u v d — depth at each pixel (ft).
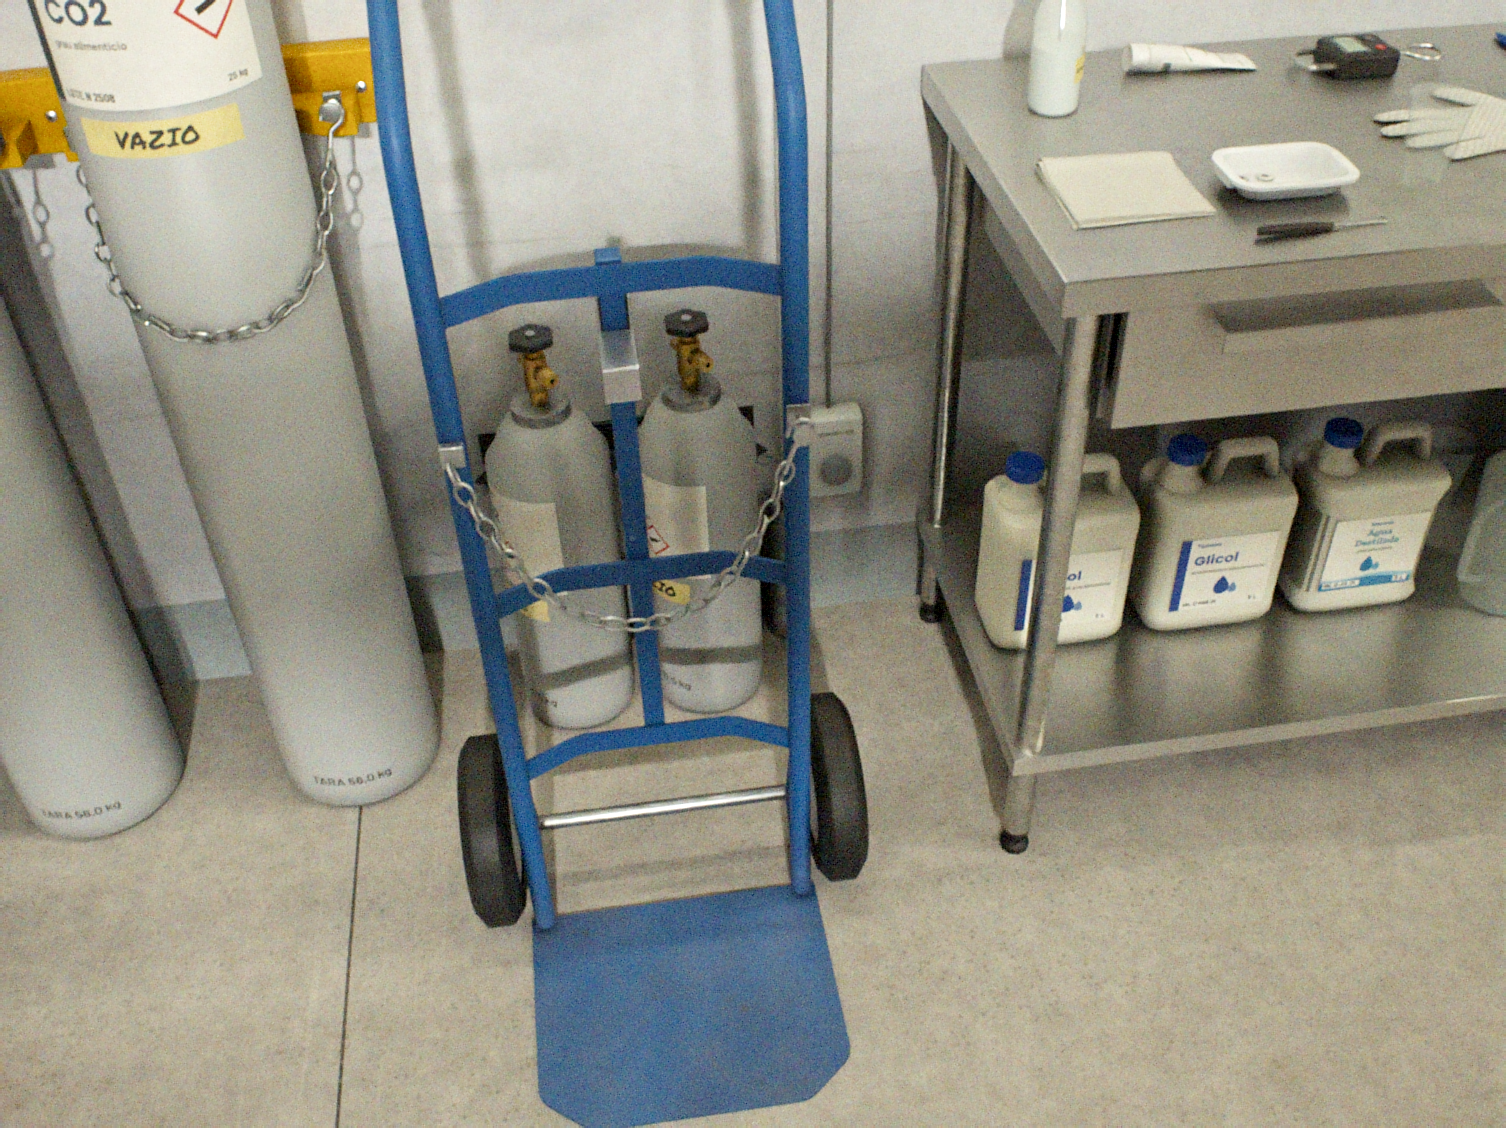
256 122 4.837
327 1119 5.592
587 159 6.043
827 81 5.979
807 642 5.362
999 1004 5.908
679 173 6.142
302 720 6.429
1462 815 6.587
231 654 7.449
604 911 6.301
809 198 6.303
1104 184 5.012
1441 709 6.269
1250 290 4.640
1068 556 5.425
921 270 6.611
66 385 6.344
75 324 6.168
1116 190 4.973
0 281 5.994
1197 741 6.158
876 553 7.652
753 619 6.991
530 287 4.452
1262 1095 5.555
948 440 6.951
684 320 6.066
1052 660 5.759
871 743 7.050
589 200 6.160
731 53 5.846
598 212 6.201
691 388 6.260
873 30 5.870
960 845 6.550
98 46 4.481
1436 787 6.721
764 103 6.000
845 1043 5.770
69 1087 5.719
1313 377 4.951
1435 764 6.831
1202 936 6.130
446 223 6.131
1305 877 6.349
